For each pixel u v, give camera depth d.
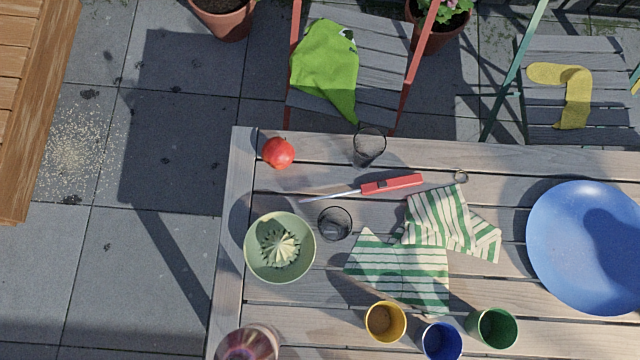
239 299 0.861
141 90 1.783
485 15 1.936
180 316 1.550
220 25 1.687
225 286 0.867
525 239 0.911
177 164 1.702
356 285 0.875
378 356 0.840
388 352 0.843
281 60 1.841
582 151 0.969
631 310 0.860
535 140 1.261
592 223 0.922
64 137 1.719
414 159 0.952
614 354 0.855
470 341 0.853
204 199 1.668
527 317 1.585
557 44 1.350
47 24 1.656
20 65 1.539
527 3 1.868
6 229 1.615
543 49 1.345
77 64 1.807
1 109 1.635
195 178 1.689
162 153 1.713
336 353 0.840
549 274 0.882
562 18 1.939
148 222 1.637
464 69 1.855
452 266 0.892
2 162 1.480
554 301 0.879
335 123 1.770
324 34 1.314
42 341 1.515
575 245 0.908
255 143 0.952
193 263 1.601
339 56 1.298
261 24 1.885
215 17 1.616
